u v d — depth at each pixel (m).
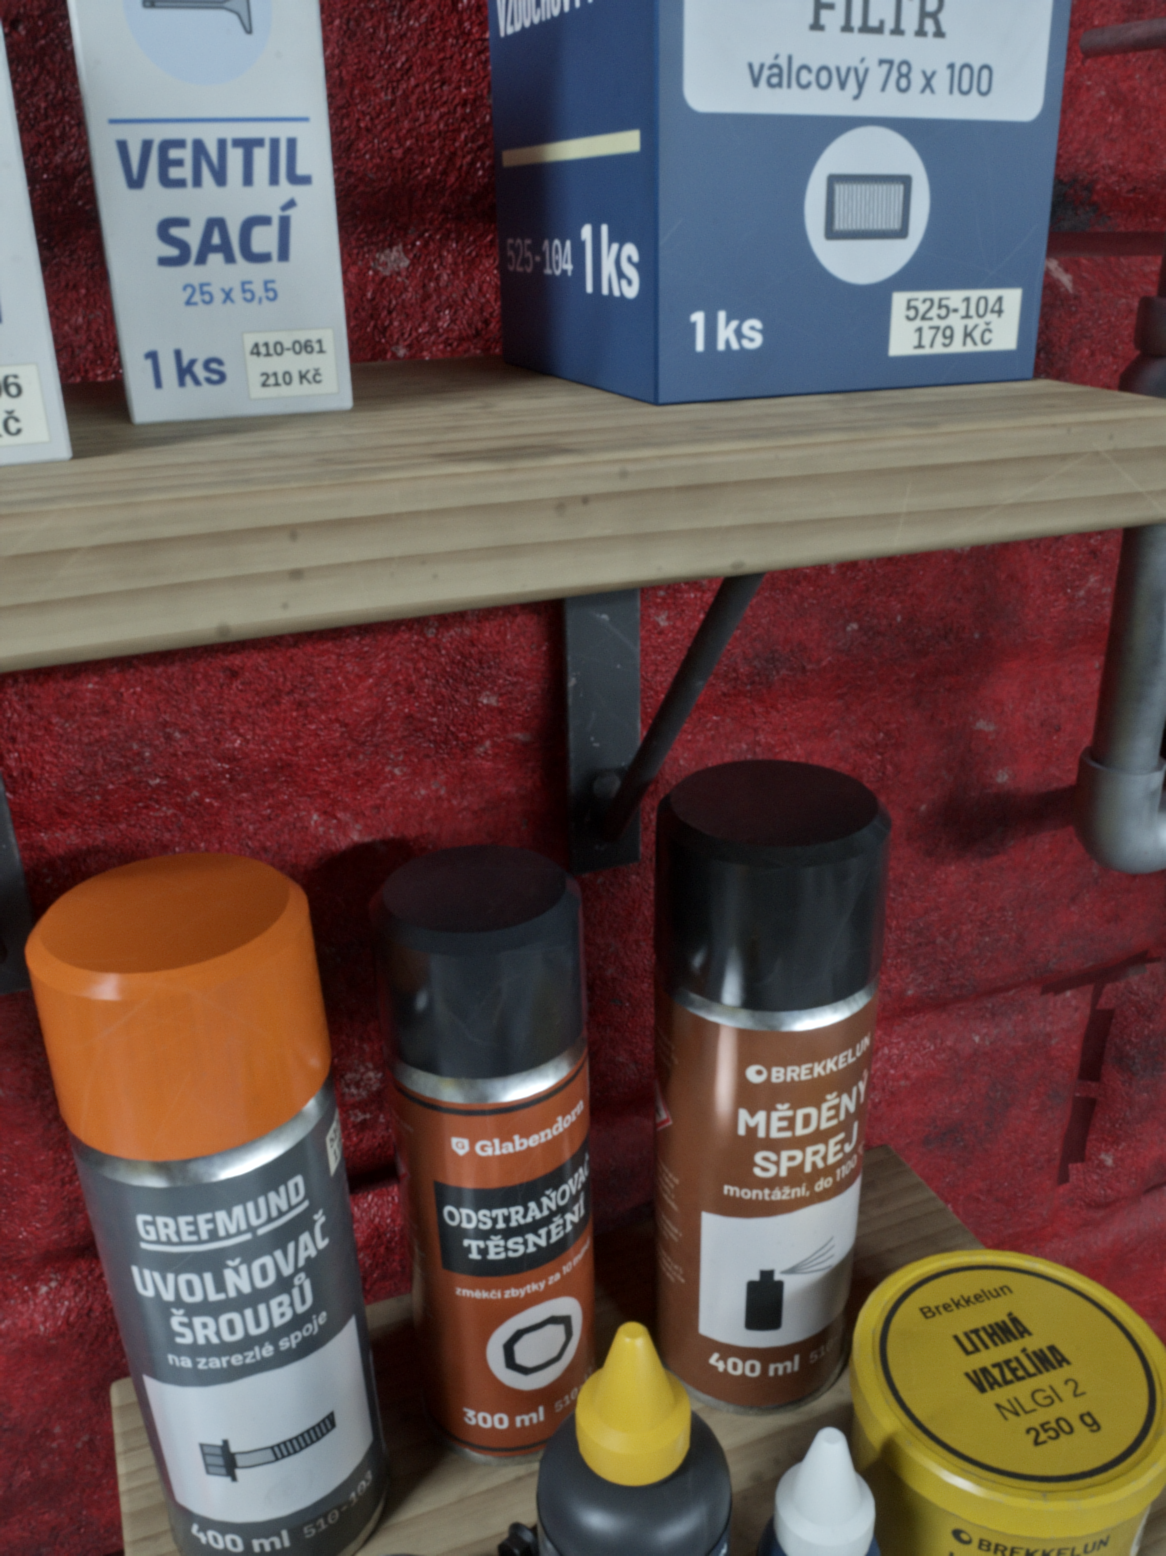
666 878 0.334
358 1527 0.351
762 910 0.317
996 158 0.242
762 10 0.213
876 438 0.206
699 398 0.237
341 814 0.383
